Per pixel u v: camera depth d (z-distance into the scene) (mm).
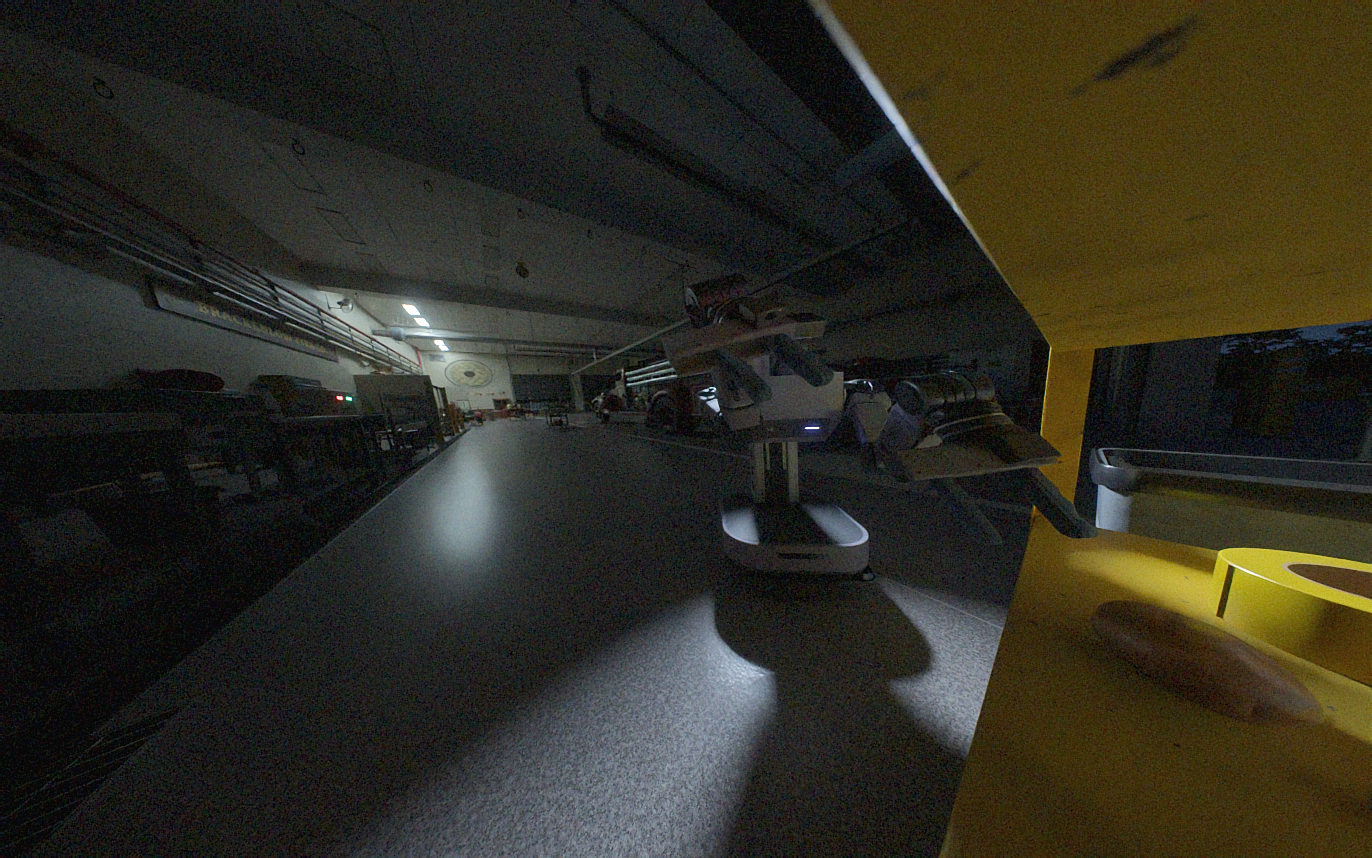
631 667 628
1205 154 54
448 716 547
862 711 518
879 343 9262
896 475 318
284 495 1402
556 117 3841
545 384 21602
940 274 7796
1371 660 192
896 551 1021
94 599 729
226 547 1348
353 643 736
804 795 414
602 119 3602
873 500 1502
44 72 2691
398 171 3994
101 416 792
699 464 2539
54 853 396
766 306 247
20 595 625
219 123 3231
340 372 7769
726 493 1734
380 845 387
